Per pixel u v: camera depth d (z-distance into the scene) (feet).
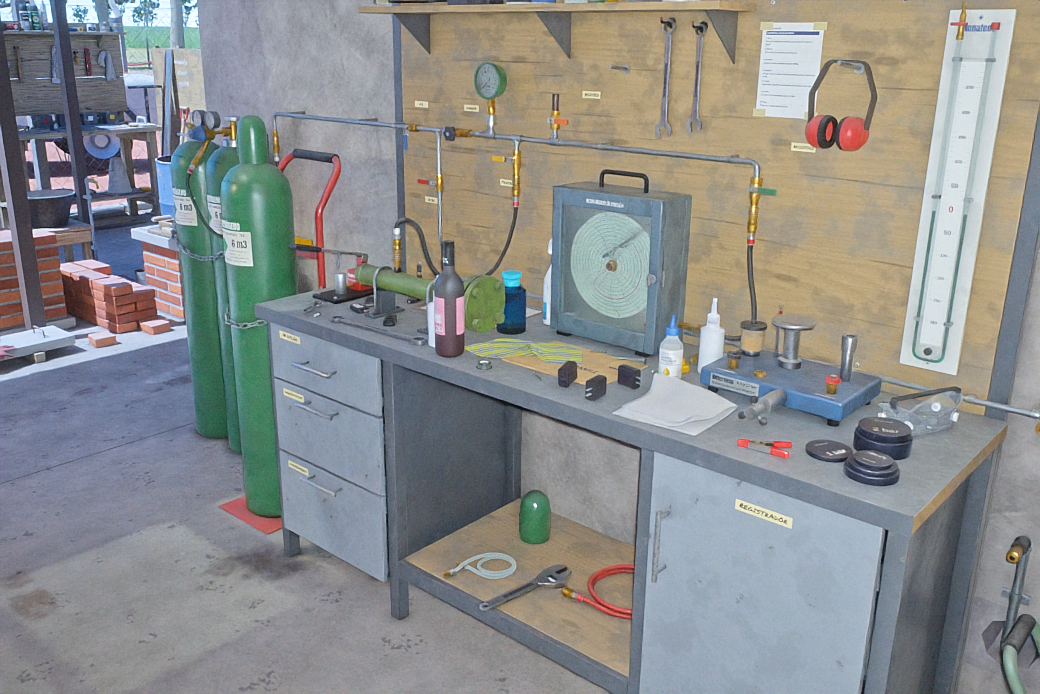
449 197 9.868
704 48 7.574
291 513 9.864
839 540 5.720
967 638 7.337
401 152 10.199
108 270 18.989
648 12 7.835
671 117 7.914
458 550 9.098
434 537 9.421
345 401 8.778
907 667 6.611
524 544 9.220
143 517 10.985
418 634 8.902
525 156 9.060
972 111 6.329
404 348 8.084
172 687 8.141
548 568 8.700
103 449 12.759
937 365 6.875
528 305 9.423
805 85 7.094
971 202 6.444
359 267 9.090
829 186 7.149
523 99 8.920
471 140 9.479
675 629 6.740
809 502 5.741
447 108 9.600
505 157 8.934
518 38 8.796
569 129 8.642
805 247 7.386
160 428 13.457
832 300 7.337
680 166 7.962
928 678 7.182
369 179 10.808
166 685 8.165
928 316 6.825
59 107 26.815
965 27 6.253
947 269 6.664
